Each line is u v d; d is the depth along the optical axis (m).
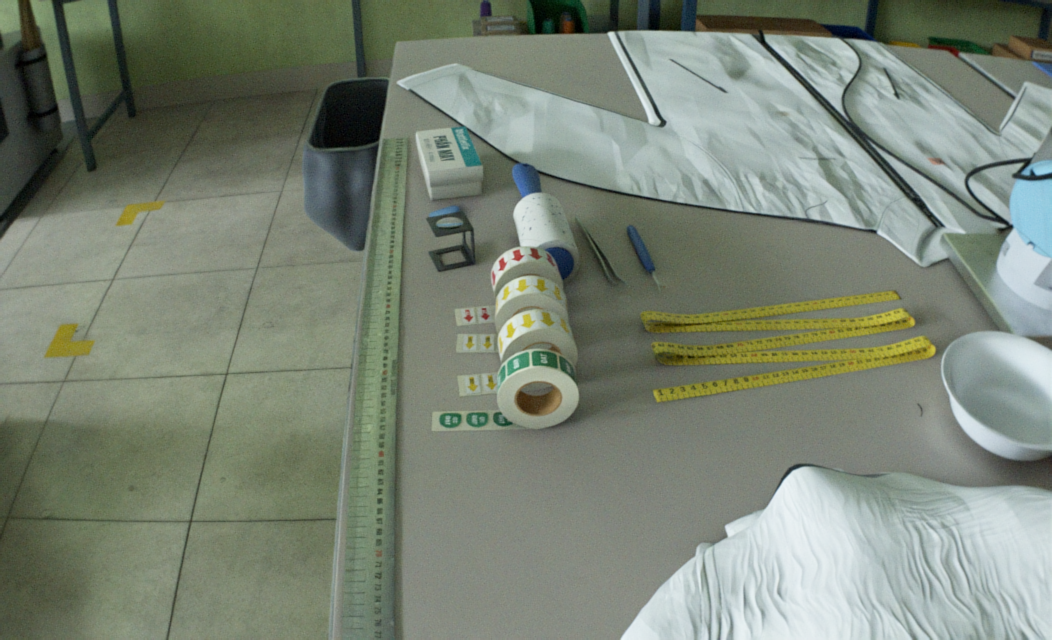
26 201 2.920
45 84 2.907
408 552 0.583
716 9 3.630
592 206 0.978
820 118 1.200
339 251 2.556
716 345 0.770
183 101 3.627
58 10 2.666
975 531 0.428
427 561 0.577
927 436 0.668
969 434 0.644
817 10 3.654
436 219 0.869
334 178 1.228
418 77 1.311
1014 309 0.783
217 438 1.901
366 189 1.237
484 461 0.656
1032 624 0.368
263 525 1.695
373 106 1.487
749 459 0.654
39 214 2.826
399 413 0.699
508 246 0.907
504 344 0.697
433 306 0.820
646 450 0.665
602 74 1.334
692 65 1.368
